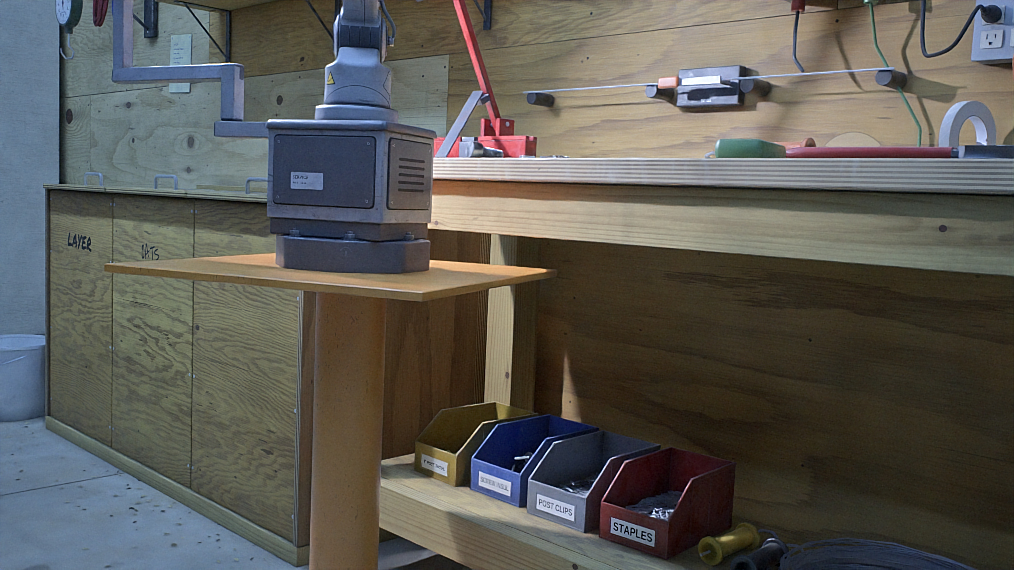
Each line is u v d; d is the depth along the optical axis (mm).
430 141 1412
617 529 1613
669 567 1519
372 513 1425
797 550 1513
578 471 1855
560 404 2280
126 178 3971
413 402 2235
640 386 2108
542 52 2280
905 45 1669
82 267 2834
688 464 1775
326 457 1395
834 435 1789
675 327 2036
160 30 3700
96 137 4175
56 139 4386
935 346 1651
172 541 2156
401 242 1331
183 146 3601
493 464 1916
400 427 2213
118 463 2679
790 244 1193
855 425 1759
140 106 3852
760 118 1875
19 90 4249
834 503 1794
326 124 1310
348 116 1334
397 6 2664
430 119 2581
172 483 2443
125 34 1542
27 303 4364
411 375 2222
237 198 2129
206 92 3459
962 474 1627
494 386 2244
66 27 3495
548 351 2301
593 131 2177
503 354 2219
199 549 2116
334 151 1309
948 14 1616
